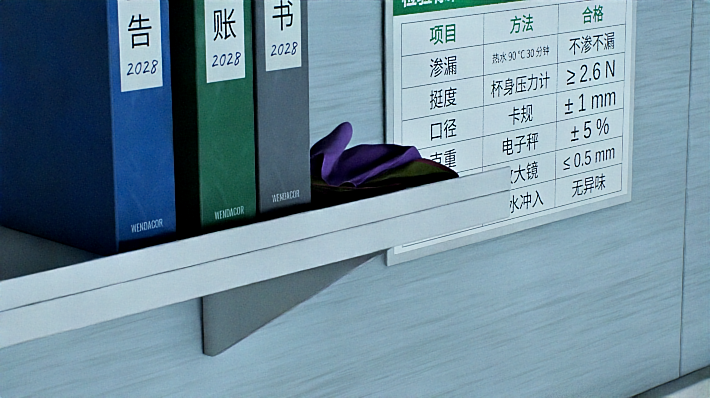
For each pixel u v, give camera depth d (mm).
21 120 1242
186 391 1608
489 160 1867
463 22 1801
